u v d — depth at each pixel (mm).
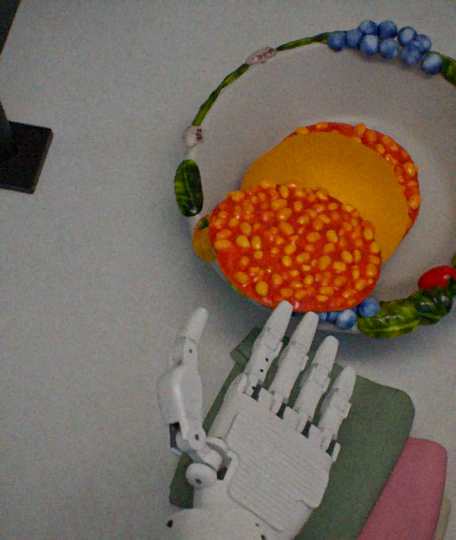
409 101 989
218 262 868
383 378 935
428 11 1081
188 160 934
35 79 1061
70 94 1053
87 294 972
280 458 728
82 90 1055
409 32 969
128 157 1025
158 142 1030
